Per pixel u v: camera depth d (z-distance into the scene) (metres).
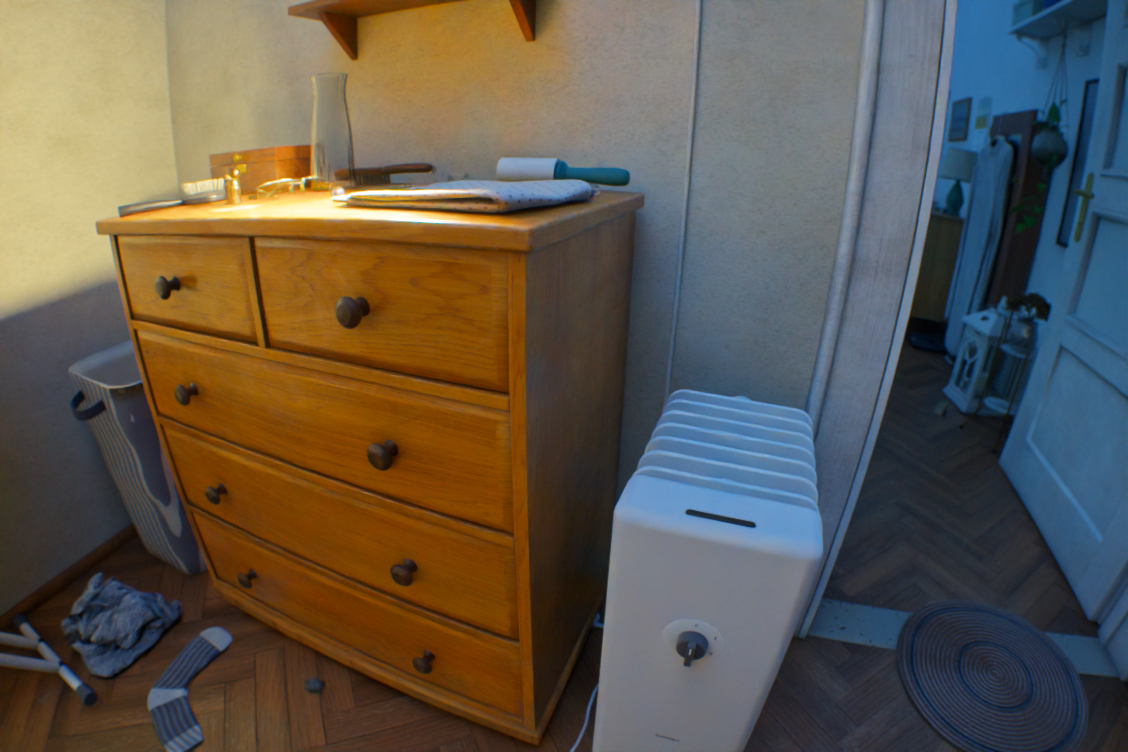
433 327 0.578
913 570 1.321
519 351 0.554
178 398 0.764
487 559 0.695
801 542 0.527
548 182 0.698
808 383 0.932
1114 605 1.020
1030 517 1.509
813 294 0.870
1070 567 1.219
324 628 0.944
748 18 0.731
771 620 0.566
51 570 1.022
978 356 2.153
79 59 0.885
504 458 0.619
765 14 0.720
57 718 0.740
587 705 0.980
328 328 0.631
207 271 0.674
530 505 0.640
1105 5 1.313
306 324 0.642
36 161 0.862
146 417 0.976
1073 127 1.741
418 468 0.670
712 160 0.840
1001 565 1.312
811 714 0.949
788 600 0.548
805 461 0.721
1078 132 1.675
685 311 0.957
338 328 0.626
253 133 1.106
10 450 0.911
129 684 0.861
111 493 1.197
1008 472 1.722
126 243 0.725
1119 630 0.958
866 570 1.330
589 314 0.738
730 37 0.752
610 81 0.839
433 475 0.666
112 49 0.955
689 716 0.676
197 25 1.038
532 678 0.774
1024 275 2.153
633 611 0.625
